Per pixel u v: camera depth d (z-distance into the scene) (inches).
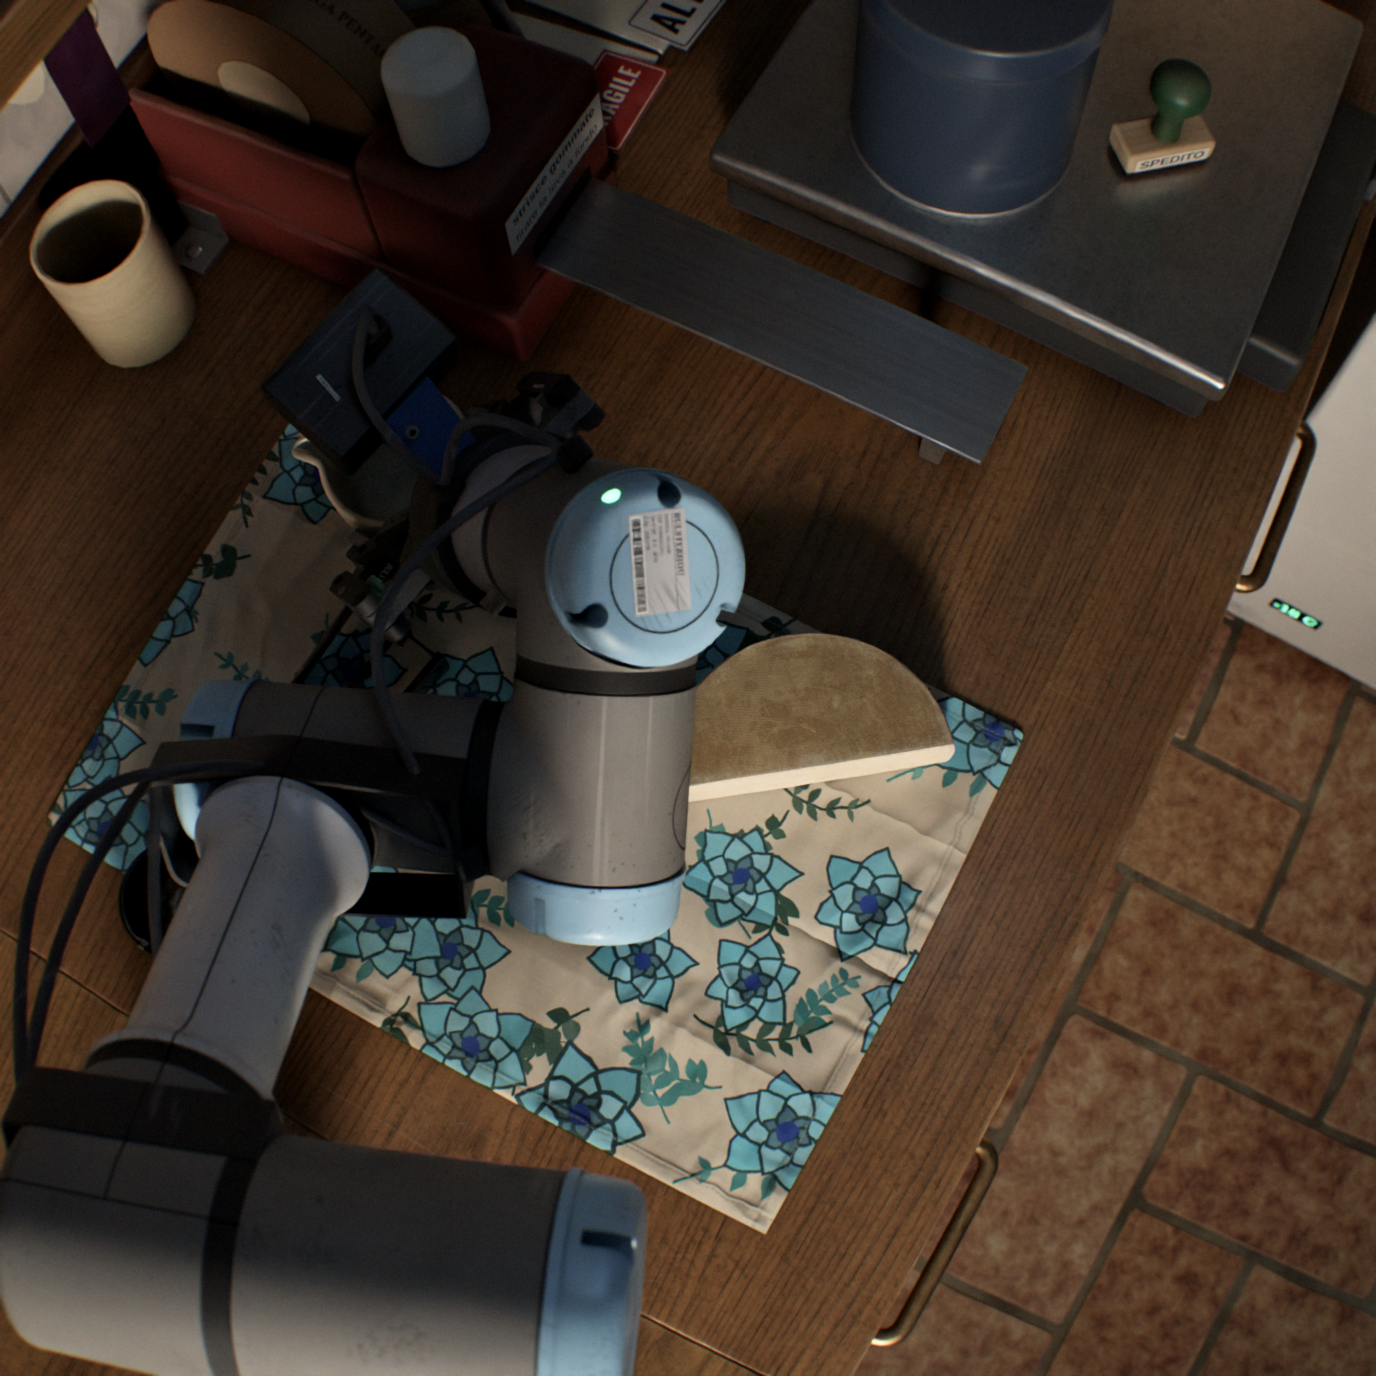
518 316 32.89
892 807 31.59
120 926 31.49
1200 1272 61.56
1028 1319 61.49
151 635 33.24
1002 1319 61.47
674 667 21.80
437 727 22.20
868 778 31.76
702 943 30.99
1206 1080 63.87
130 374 35.07
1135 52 33.21
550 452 23.96
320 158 30.51
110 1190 15.33
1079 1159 63.23
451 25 36.15
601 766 21.64
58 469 34.48
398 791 21.23
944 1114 29.90
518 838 21.97
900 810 31.57
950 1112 29.91
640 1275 16.70
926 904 31.01
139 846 31.92
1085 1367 60.68
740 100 36.50
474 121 28.44
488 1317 14.77
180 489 34.18
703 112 36.43
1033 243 31.78
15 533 34.08
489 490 23.81
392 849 22.31
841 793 31.71
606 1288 14.90
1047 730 31.94
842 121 32.79
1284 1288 61.11
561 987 30.84
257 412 34.62
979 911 30.98
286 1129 30.24
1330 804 66.95
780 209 34.08
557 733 21.68
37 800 32.31
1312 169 32.37
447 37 27.00
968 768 31.75
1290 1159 62.69
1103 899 66.26
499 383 34.55
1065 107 28.95
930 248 31.91
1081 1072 64.26
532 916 22.39
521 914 22.57
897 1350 61.31
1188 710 68.42
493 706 22.68
